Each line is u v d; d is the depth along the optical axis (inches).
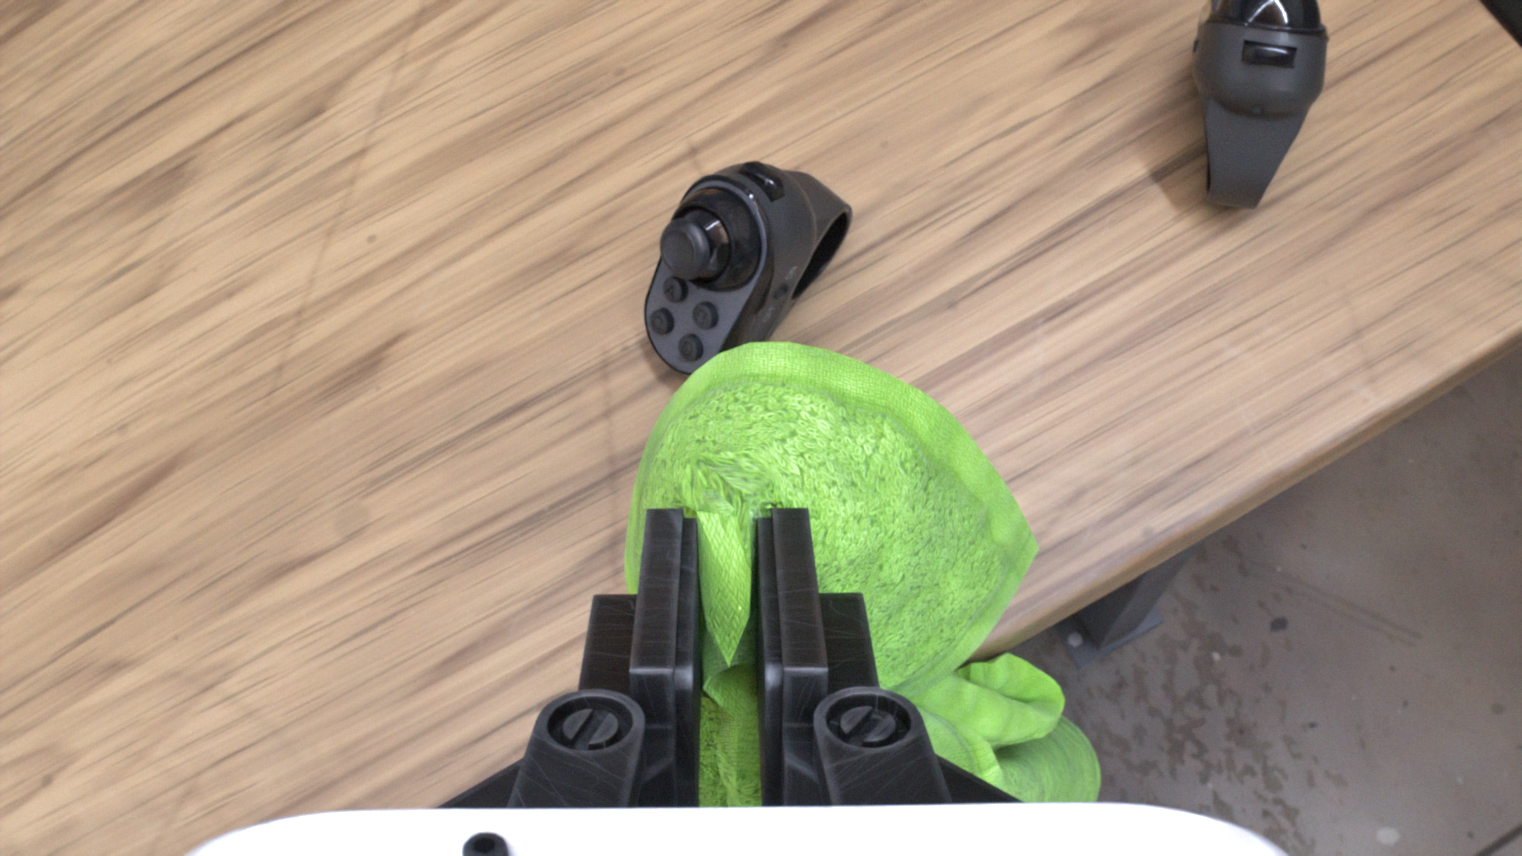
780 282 11.95
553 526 13.04
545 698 12.47
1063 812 4.01
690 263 11.35
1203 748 42.52
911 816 3.99
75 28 16.60
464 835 3.86
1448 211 12.65
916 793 4.90
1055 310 12.96
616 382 13.46
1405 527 43.79
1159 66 13.70
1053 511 12.30
